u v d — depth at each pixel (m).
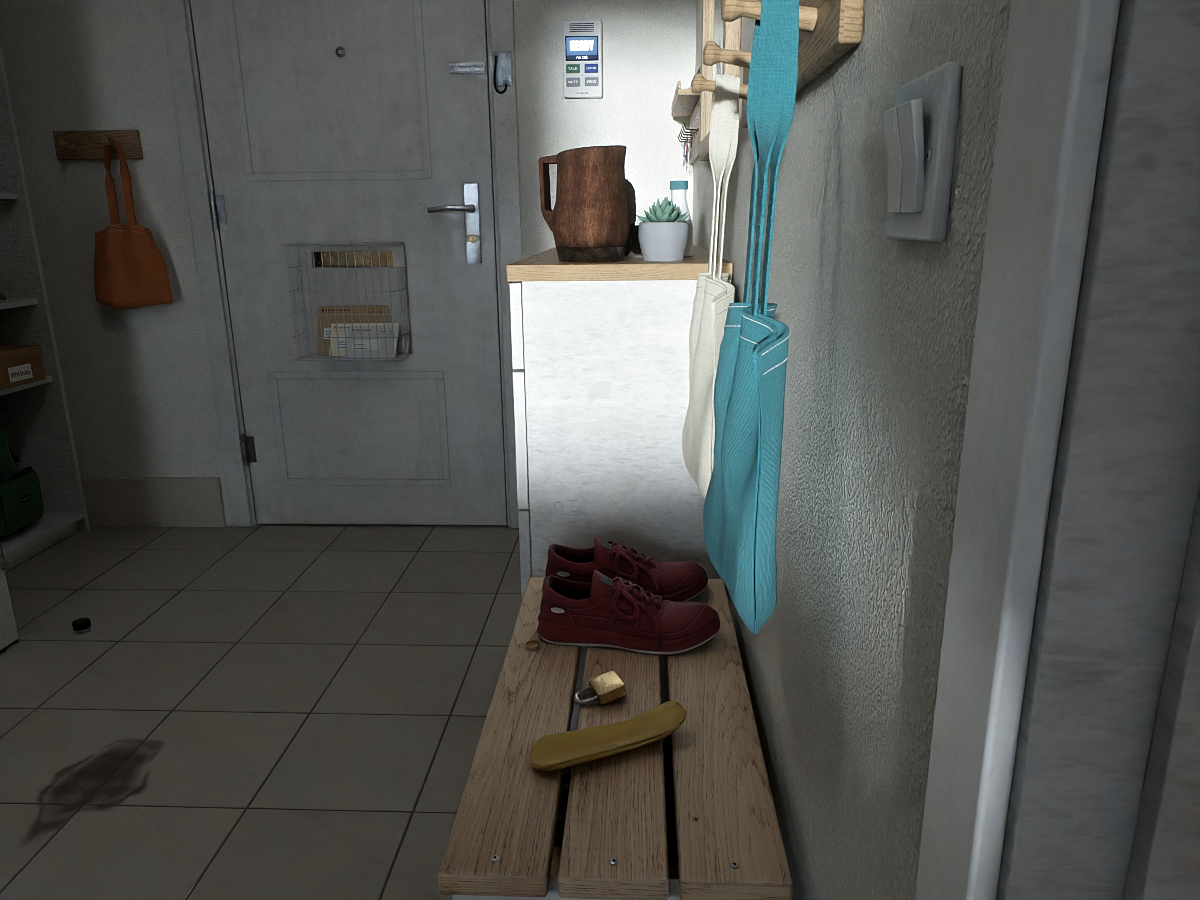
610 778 0.897
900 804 0.514
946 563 0.437
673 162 2.562
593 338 1.364
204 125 2.601
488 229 2.642
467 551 2.701
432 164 2.599
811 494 0.782
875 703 0.569
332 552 2.706
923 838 0.433
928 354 0.465
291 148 2.608
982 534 0.359
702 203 2.178
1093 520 0.320
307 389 2.810
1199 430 0.309
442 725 1.777
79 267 2.740
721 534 0.796
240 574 2.547
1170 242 0.292
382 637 2.153
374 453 2.858
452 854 0.793
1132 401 0.307
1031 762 0.348
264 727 1.778
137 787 1.596
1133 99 0.281
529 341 1.371
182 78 2.556
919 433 0.480
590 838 0.811
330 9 2.497
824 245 0.729
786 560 0.915
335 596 2.390
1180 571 0.323
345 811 1.523
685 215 1.510
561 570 1.285
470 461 2.849
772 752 1.009
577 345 1.368
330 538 2.825
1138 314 0.299
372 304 2.724
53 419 2.817
